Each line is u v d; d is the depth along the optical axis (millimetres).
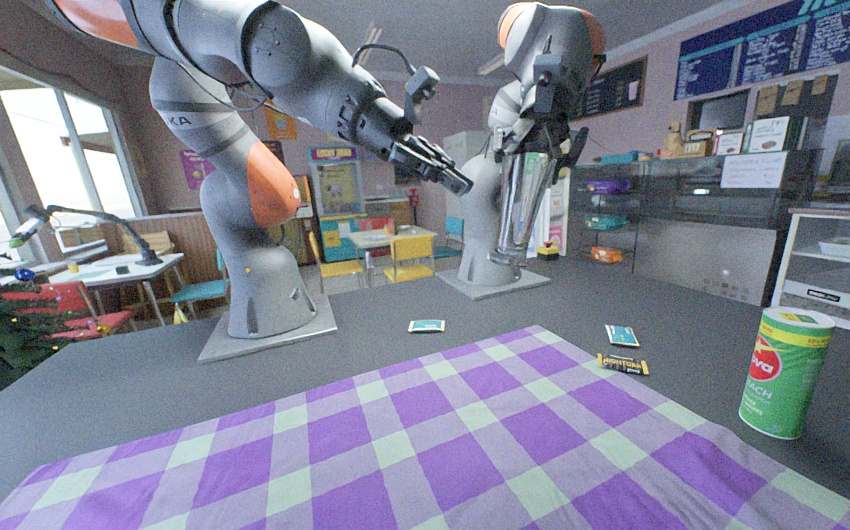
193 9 438
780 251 2112
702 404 527
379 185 5904
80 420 583
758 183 2088
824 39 3172
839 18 3068
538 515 373
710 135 2396
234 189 747
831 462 415
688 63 4248
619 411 522
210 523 387
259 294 824
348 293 1161
